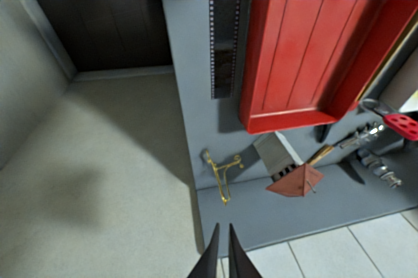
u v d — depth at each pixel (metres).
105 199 0.454
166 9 0.177
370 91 0.326
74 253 0.368
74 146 0.588
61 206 0.440
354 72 0.258
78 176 0.504
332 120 0.294
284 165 0.290
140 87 0.882
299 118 0.298
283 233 0.376
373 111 0.307
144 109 0.744
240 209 0.413
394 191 0.448
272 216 0.402
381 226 0.403
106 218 0.419
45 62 0.760
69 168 0.524
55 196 0.459
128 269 0.348
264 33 0.169
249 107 0.235
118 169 0.522
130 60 0.988
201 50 0.212
